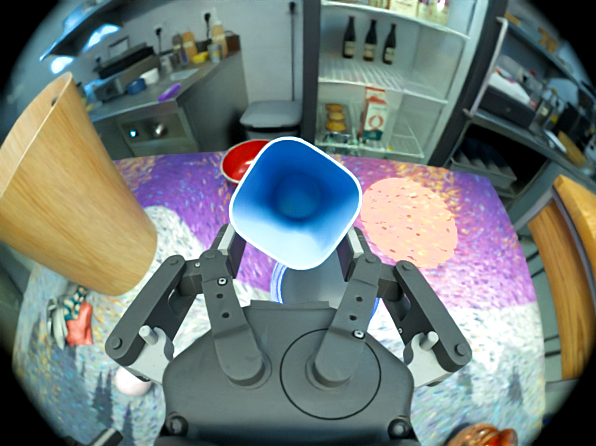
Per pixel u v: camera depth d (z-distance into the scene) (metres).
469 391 0.212
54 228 0.151
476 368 0.234
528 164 0.689
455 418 0.188
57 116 0.119
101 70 0.593
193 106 0.650
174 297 0.093
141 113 0.572
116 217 0.260
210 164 0.530
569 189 0.208
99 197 0.219
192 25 0.782
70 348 0.229
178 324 0.082
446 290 0.330
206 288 0.072
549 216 0.293
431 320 0.066
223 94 0.862
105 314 0.293
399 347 0.281
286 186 0.206
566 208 0.224
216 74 0.752
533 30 0.292
